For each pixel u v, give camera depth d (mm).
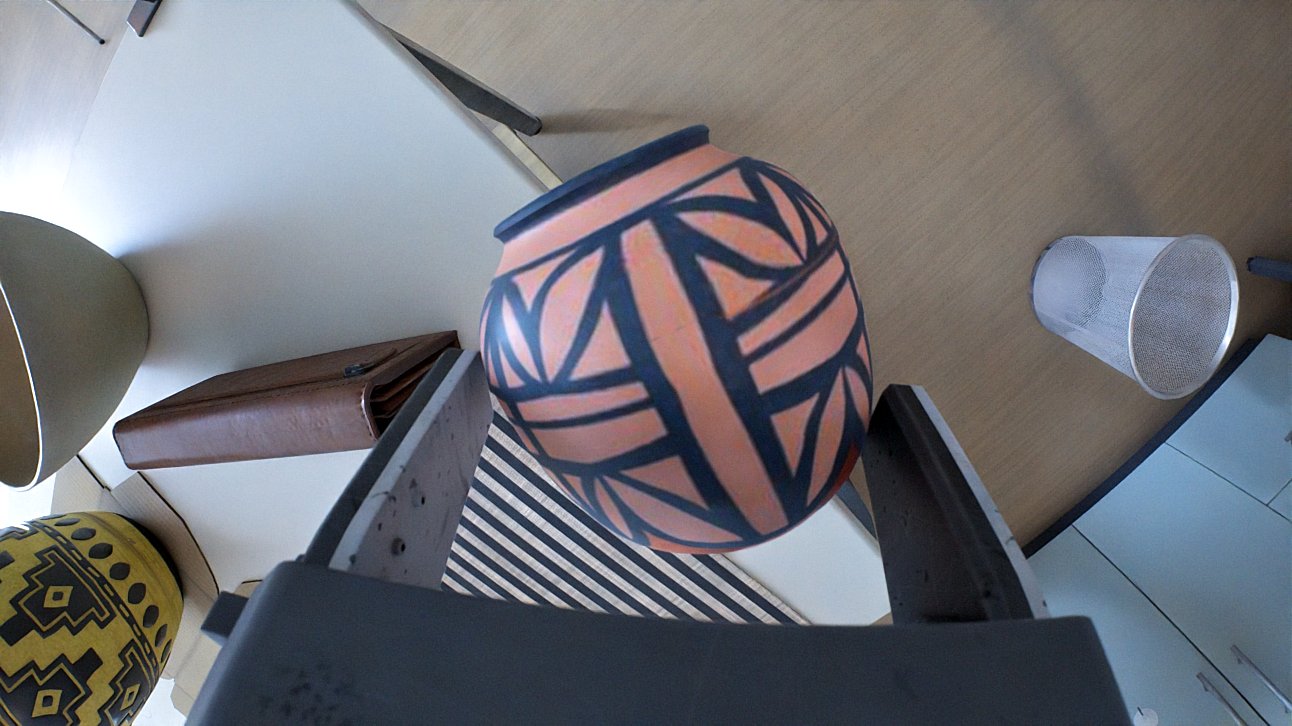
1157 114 818
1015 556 63
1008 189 925
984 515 70
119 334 242
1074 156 882
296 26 223
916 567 80
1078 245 856
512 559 324
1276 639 530
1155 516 904
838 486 93
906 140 916
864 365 89
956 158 917
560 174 993
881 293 1024
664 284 71
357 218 259
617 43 898
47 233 197
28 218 191
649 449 79
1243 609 616
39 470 195
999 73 846
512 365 86
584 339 75
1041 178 908
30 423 246
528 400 86
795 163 953
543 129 964
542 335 79
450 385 93
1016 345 1034
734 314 71
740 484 81
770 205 76
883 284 1018
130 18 215
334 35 225
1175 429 1025
